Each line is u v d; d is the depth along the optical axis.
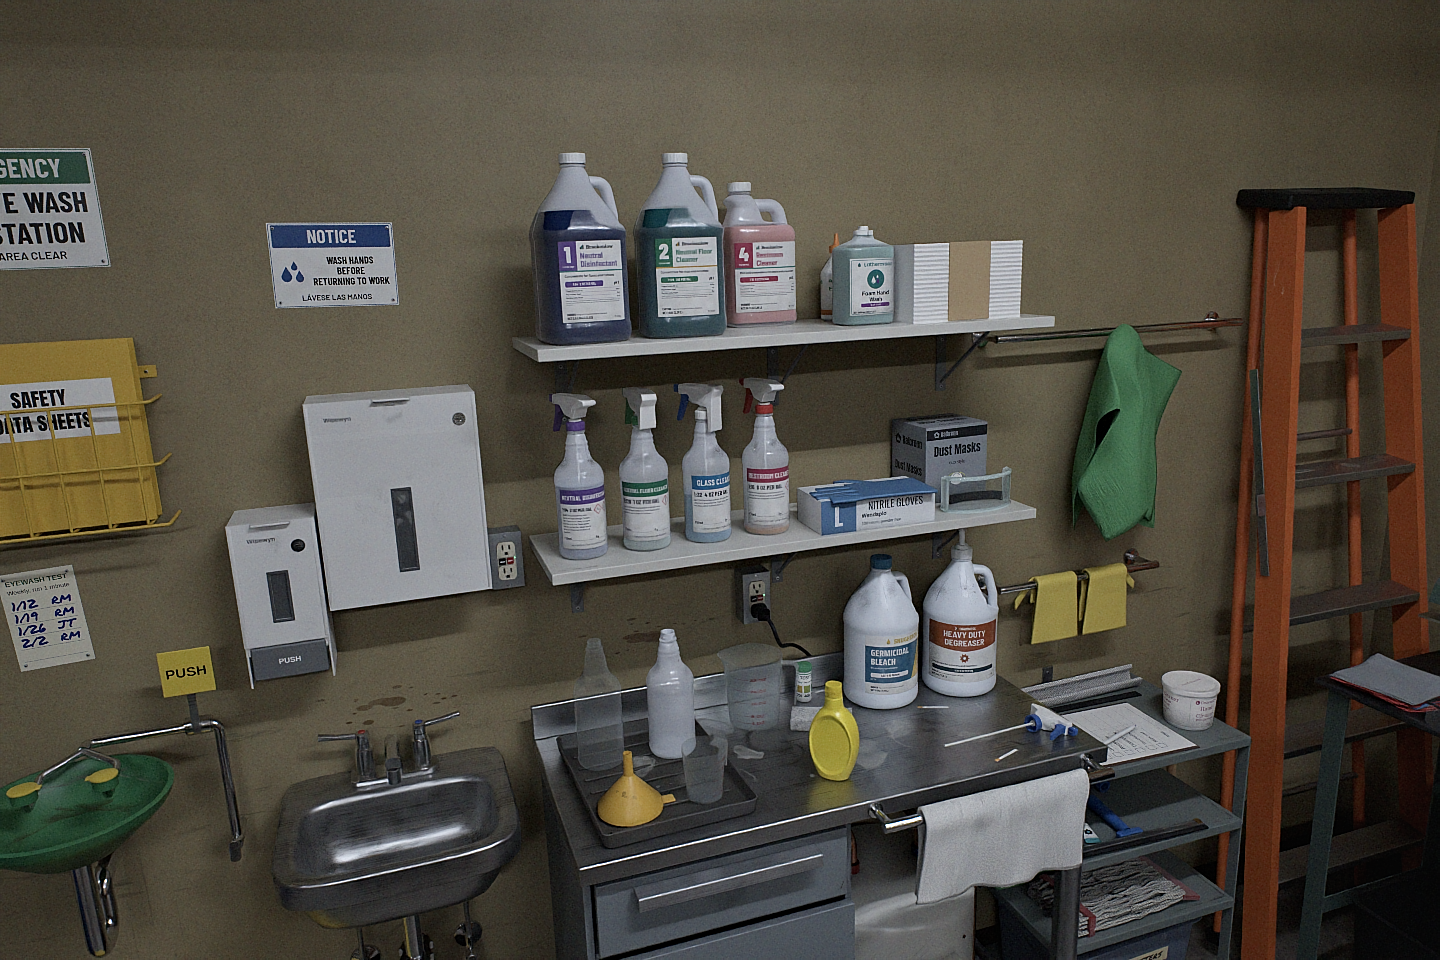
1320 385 2.479
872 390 2.064
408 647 1.854
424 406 1.660
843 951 1.745
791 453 2.032
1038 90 2.043
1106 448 2.114
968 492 2.007
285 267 1.648
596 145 1.774
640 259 1.637
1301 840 2.822
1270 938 2.303
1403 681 1.989
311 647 1.683
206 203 1.592
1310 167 2.322
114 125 1.529
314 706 1.820
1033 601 2.242
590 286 1.562
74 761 1.649
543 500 1.880
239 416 1.675
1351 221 2.341
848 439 2.069
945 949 1.952
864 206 1.970
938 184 2.013
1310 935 2.171
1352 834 2.451
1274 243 2.191
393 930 1.965
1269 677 2.261
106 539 1.647
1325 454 2.536
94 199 1.539
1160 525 2.403
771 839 1.615
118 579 1.666
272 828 1.842
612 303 1.584
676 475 1.959
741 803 1.621
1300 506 2.546
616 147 1.786
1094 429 2.075
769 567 2.072
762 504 1.811
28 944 1.743
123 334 1.592
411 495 1.683
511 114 1.716
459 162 1.704
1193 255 2.263
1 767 1.668
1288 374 2.174
